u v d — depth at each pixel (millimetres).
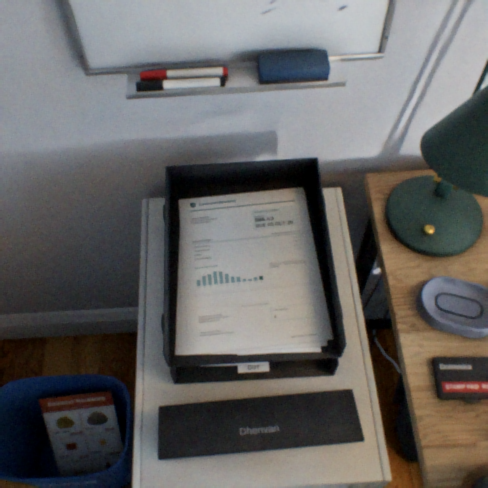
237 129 1010
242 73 862
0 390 1319
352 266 1023
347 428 823
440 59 894
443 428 840
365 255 1222
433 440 833
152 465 868
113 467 1223
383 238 1003
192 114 973
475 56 892
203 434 828
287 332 872
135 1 769
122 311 1618
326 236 910
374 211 1031
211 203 995
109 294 1540
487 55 891
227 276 923
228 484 851
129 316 1633
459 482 804
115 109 955
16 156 1045
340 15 803
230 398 914
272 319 884
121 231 1276
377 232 1011
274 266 929
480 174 534
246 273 925
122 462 1269
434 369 874
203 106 958
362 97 957
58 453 1438
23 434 1441
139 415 906
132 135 1011
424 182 1036
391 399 1601
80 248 1331
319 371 927
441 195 1010
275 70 824
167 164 1084
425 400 862
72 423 1405
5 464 1328
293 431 824
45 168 1078
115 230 1272
